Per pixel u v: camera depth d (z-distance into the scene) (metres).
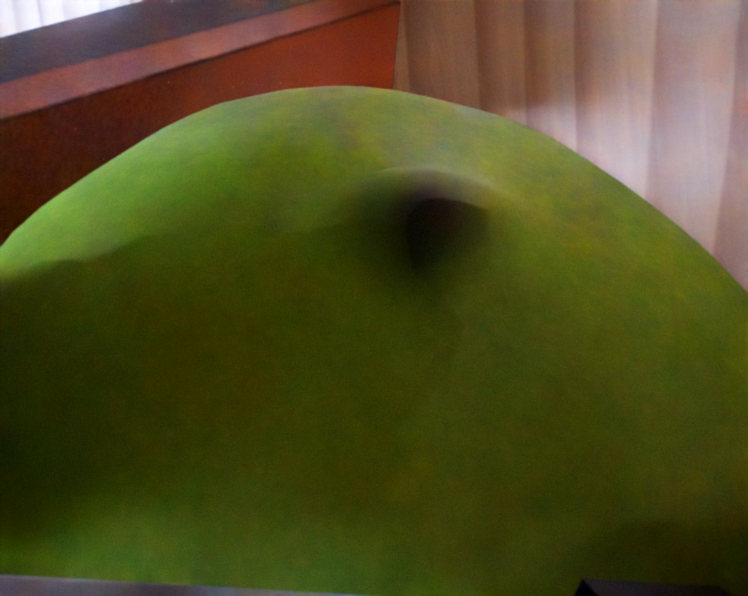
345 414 0.115
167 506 0.113
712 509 0.118
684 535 0.116
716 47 0.200
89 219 0.127
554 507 0.114
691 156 0.204
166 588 0.073
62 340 0.120
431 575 0.111
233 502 0.112
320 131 0.129
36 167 0.171
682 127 0.204
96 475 0.115
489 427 0.115
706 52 0.200
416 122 0.132
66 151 0.174
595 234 0.127
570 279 0.122
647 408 0.119
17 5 0.233
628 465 0.117
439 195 0.121
